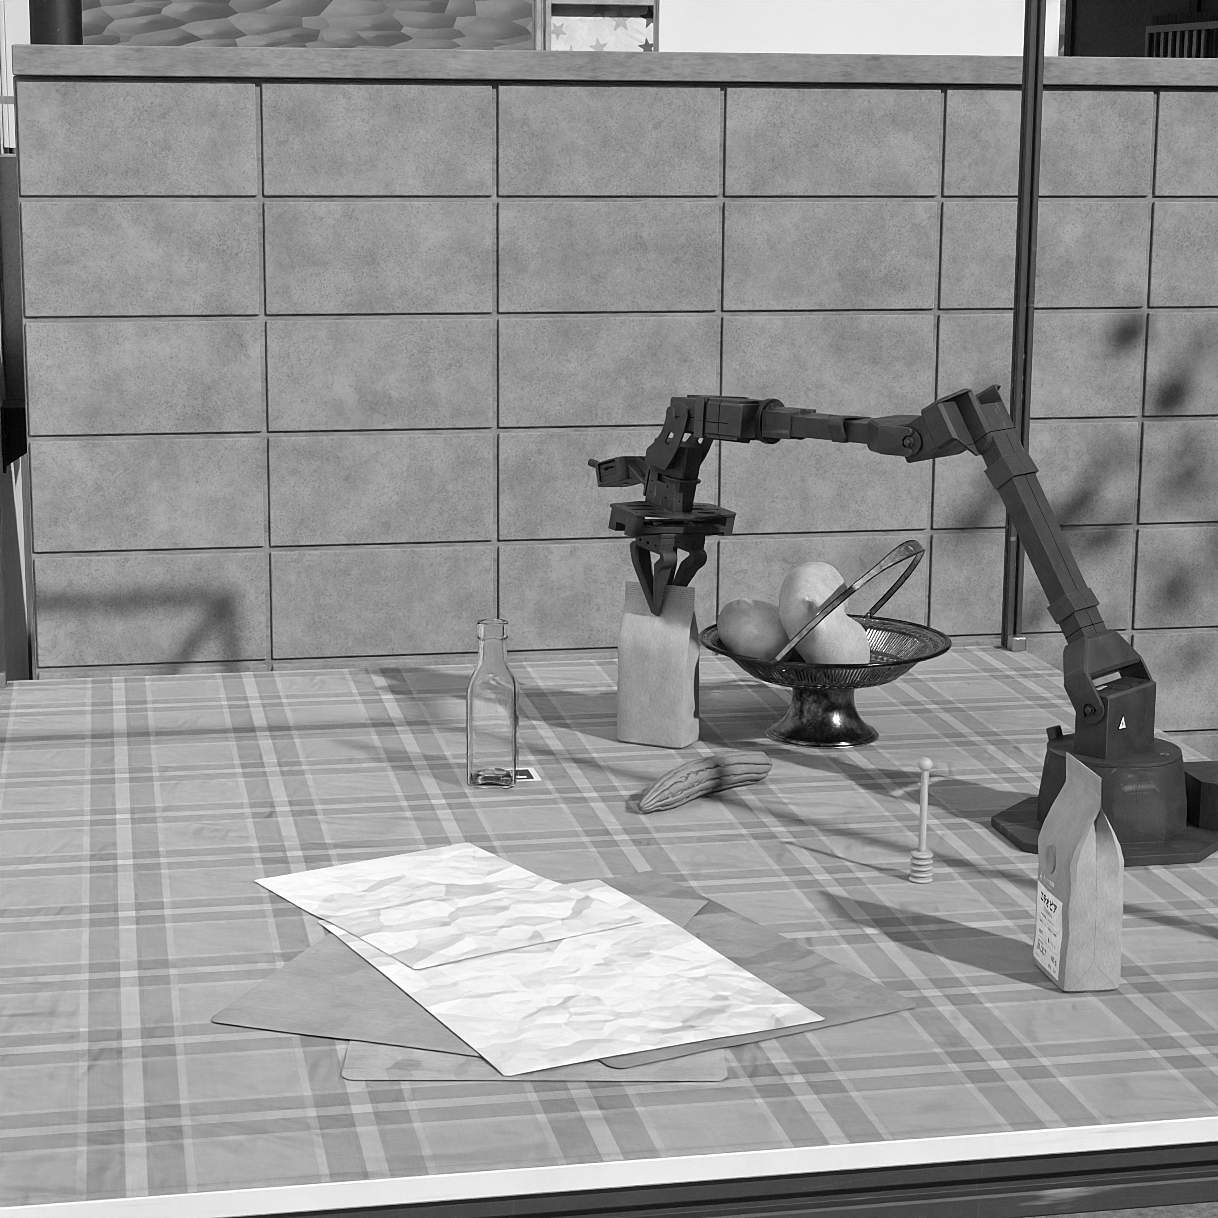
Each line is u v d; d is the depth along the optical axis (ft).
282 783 8.221
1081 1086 5.712
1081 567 15.330
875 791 8.175
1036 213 10.035
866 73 14.440
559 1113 5.538
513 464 14.521
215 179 13.890
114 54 13.614
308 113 13.921
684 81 14.270
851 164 14.574
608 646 14.840
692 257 14.496
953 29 17.455
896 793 8.153
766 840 7.618
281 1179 5.187
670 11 16.960
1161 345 15.158
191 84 13.769
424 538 14.501
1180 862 7.408
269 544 14.352
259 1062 5.821
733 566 14.896
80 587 14.170
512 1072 5.740
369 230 14.107
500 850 7.496
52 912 6.891
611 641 14.837
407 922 6.768
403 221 14.135
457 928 6.721
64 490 14.051
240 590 14.350
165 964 6.480
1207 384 15.264
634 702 8.724
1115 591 15.403
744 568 14.912
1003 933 6.772
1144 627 15.486
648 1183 5.315
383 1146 5.355
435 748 8.684
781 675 8.593
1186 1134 5.545
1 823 7.741
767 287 14.616
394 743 8.748
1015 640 10.294
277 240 14.019
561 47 20.886
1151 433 15.253
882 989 6.313
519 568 14.645
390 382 14.292
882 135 14.578
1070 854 6.245
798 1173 5.383
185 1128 5.442
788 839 7.630
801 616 8.525
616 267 14.420
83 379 13.956
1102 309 15.062
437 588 14.572
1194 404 15.272
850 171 14.581
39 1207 5.065
